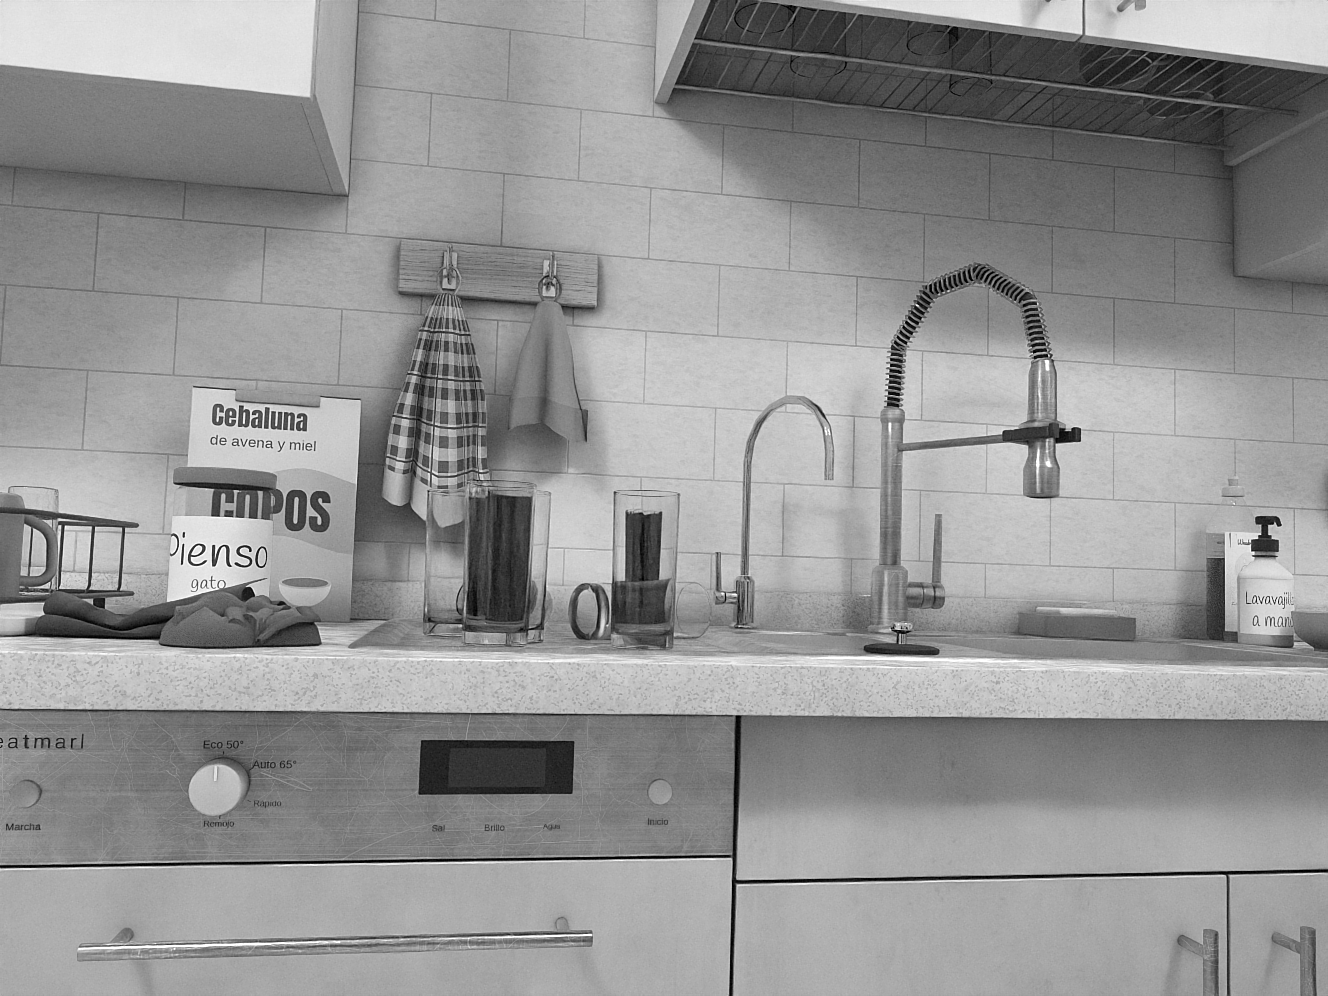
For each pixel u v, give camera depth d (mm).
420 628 1308
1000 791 936
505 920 855
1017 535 1572
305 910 829
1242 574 1449
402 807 847
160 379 1375
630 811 878
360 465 1413
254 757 830
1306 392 1673
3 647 799
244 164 1330
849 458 1533
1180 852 963
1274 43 1314
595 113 1499
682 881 882
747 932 889
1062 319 1606
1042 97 1624
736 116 1535
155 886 812
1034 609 1561
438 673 819
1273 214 1586
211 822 821
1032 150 1615
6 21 1057
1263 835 978
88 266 1369
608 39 1509
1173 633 1598
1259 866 976
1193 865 964
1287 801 985
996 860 932
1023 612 1522
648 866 878
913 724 926
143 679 782
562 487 1458
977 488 1565
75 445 1353
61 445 1350
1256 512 1644
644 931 874
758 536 1502
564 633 1268
